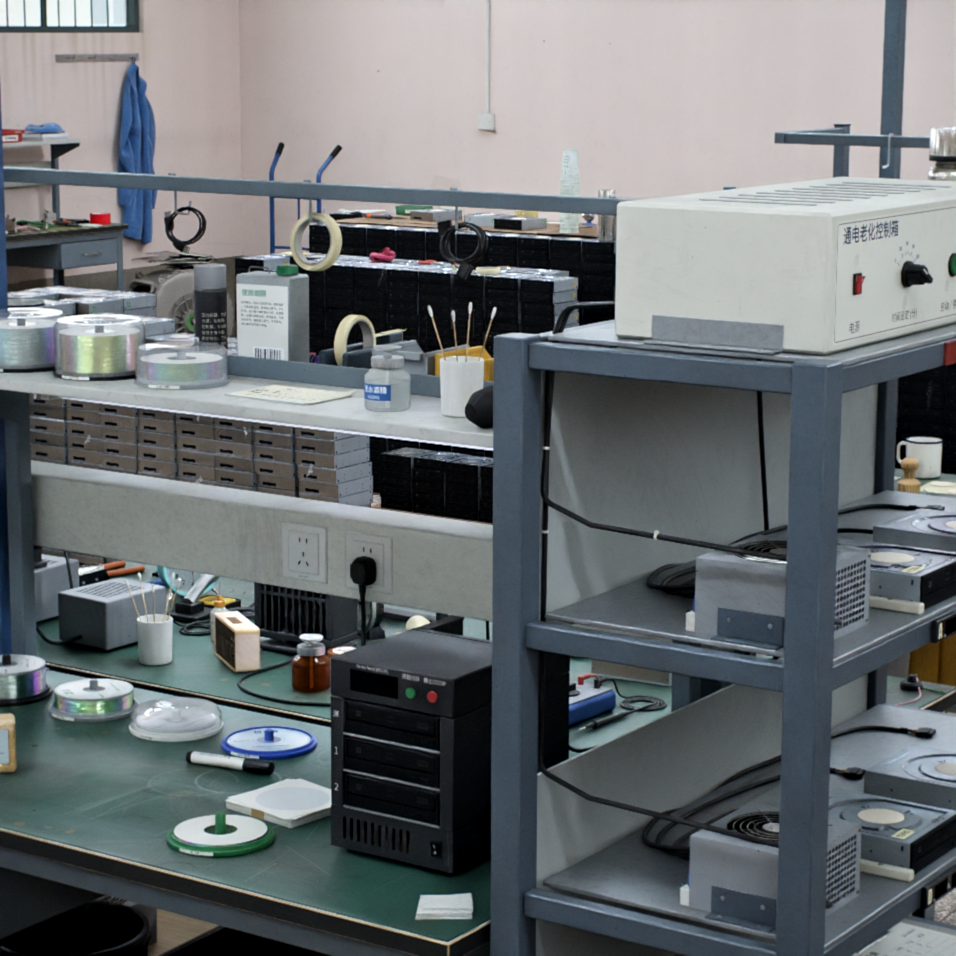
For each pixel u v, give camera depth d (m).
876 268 2.643
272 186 4.144
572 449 2.842
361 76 13.438
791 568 2.559
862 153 11.835
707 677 2.647
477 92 13.027
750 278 2.601
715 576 2.681
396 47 13.277
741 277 2.607
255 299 3.856
